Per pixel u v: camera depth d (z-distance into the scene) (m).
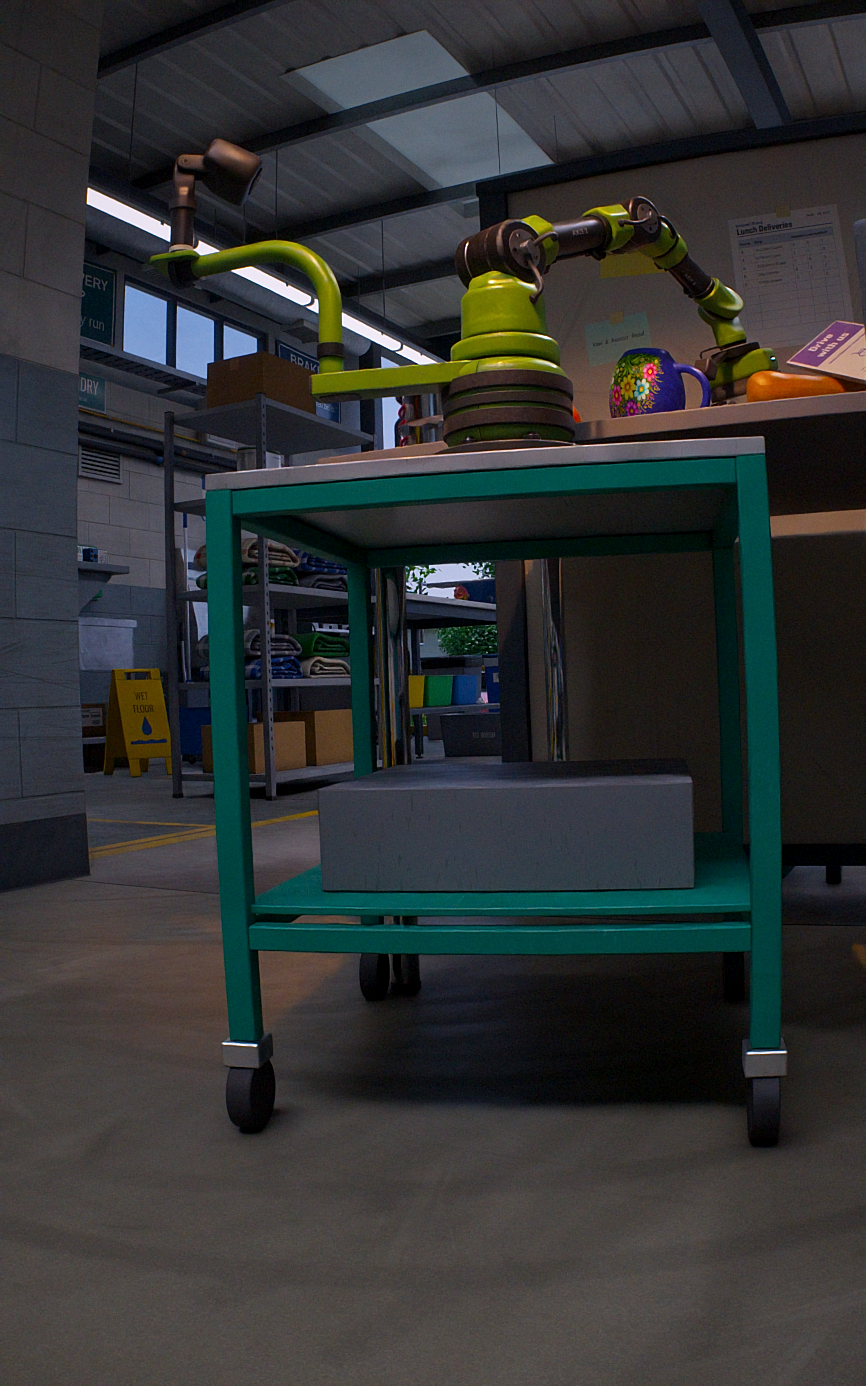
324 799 1.051
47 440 2.434
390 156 7.297
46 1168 0.867
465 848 1.026
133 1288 0.668
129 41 5.491
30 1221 0.761
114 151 6.831
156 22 5.328
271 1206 0.813
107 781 5.485
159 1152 0.918
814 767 1.973
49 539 2.438
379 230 8.577
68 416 2.495
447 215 8.311
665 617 2.095
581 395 2.165
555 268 2.186
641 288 2.109
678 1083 1.066
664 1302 0.643
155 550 7.614
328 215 8.242
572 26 5.615
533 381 1.121
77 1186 0.834
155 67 5.809
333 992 1.475
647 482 0.920
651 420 1.267
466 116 6.929
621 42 5.742
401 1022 1.328
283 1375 0.569
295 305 8.077
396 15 5.465
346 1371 0.575
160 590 7.651
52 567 2.445
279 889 1.072
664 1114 0.985
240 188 1.260
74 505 2.513
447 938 0.946
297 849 2.903
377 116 6.384
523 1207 0.805
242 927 0.978
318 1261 0.721
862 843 1.933
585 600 2.164
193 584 7.946
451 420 1.150
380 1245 0.746
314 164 7.304
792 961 1.520
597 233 1.275
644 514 1.223
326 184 7.644
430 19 5.531
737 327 1.467
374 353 10.105
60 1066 1.147
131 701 5.858
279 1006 1.408
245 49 5.715
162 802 4.306
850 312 1.933
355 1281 0.691
